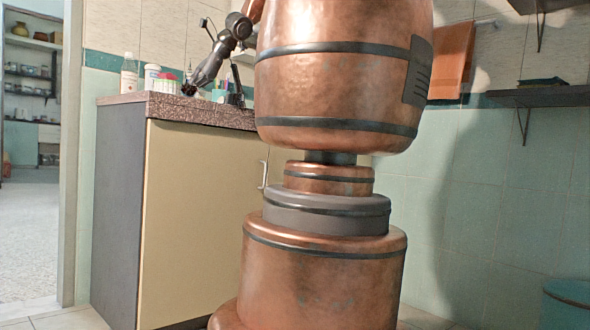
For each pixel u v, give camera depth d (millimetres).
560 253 1311
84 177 1381
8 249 2030
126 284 1178
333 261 720
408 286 1730
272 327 769
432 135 1642
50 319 1306
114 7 1371
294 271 738
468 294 1537
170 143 1111
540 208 1353
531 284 1375
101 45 1359
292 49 726
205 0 1615
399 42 688
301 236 734
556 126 1317
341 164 835
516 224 1409
